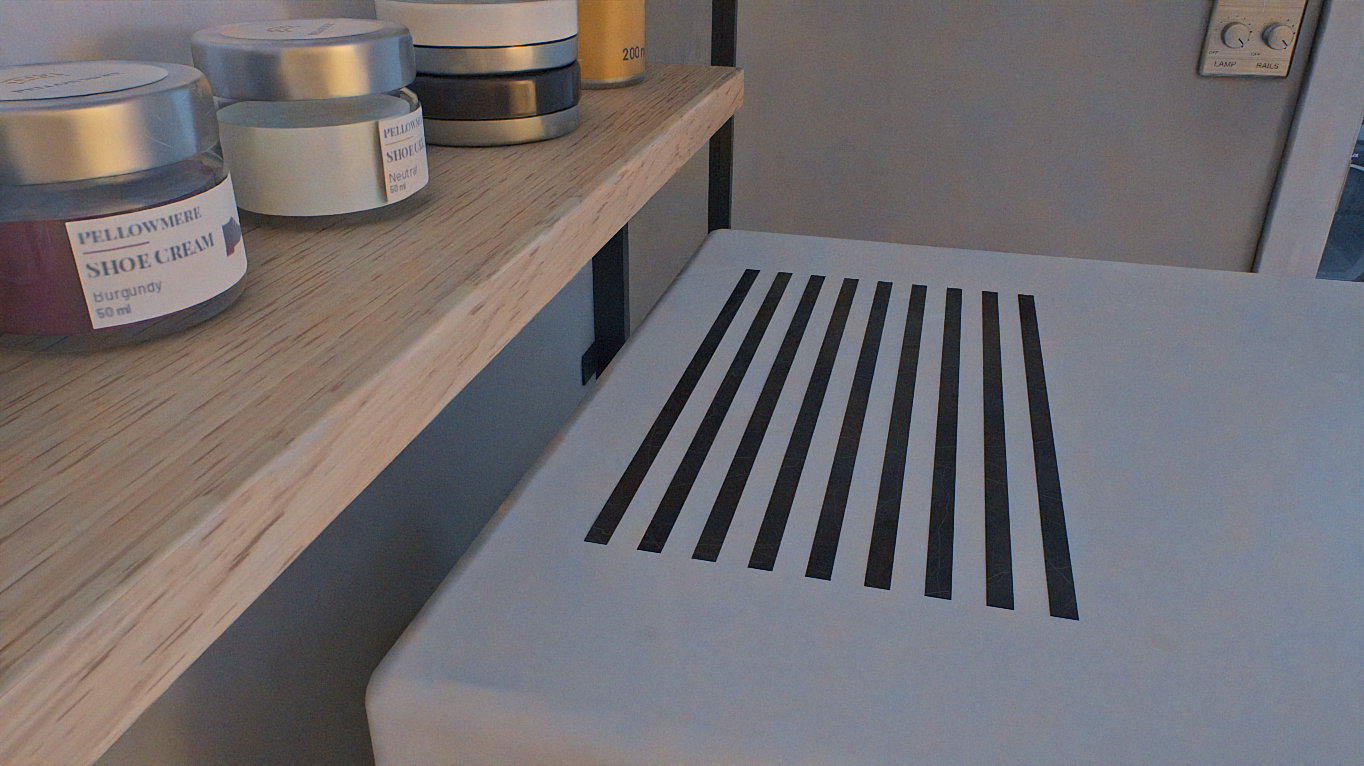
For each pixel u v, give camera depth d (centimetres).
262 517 16.4
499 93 35.5
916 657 25.0
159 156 19.9
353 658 47.2
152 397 18.7
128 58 30.1
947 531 29.8
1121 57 108.3
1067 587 27.5
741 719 23.1
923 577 27.9
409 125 28.2
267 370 19.7
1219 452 34.1
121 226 19.6
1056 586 27.5
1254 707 23.5
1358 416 36.5
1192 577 28.0
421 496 52.2
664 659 24.9
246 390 19.0
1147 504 31.2
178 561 14.5
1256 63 104.7
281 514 16.9
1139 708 23.5
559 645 25.3
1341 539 29.6
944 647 25.3
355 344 20.9
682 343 42.0
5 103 18.4
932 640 25.6
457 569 28.3
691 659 24.9
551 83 36.5
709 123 45.9
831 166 120.8
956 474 32.8
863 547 29.1
